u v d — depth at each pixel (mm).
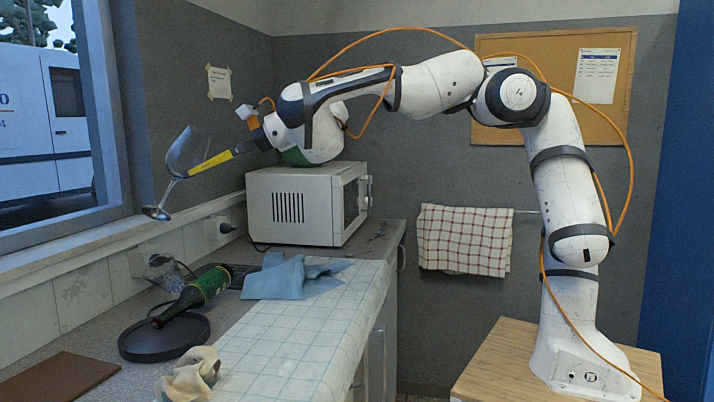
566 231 817
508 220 1797
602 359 878
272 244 1590
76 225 1061
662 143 1669
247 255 1467
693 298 1420
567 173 852
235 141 1660
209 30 1464
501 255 1832
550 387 917
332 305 1068
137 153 1209
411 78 837
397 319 2085
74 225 1055
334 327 955
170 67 1272
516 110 798
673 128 1588
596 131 1718
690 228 1452
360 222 1799
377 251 1492
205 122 1458
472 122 1812
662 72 1638
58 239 998
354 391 1175
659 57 1631
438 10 1773
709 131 1361
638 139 1701
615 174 1744
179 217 1302
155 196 1226
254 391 737
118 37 1152
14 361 838
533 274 1896
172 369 807
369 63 1877
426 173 1915
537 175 894
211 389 744
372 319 1093
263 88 1884
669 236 1591
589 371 896
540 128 858
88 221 1095
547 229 879
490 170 1851
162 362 831
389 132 1916
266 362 824
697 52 1444
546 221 881
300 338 909
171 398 666
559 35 1681
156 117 1220
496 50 1742
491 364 1011
